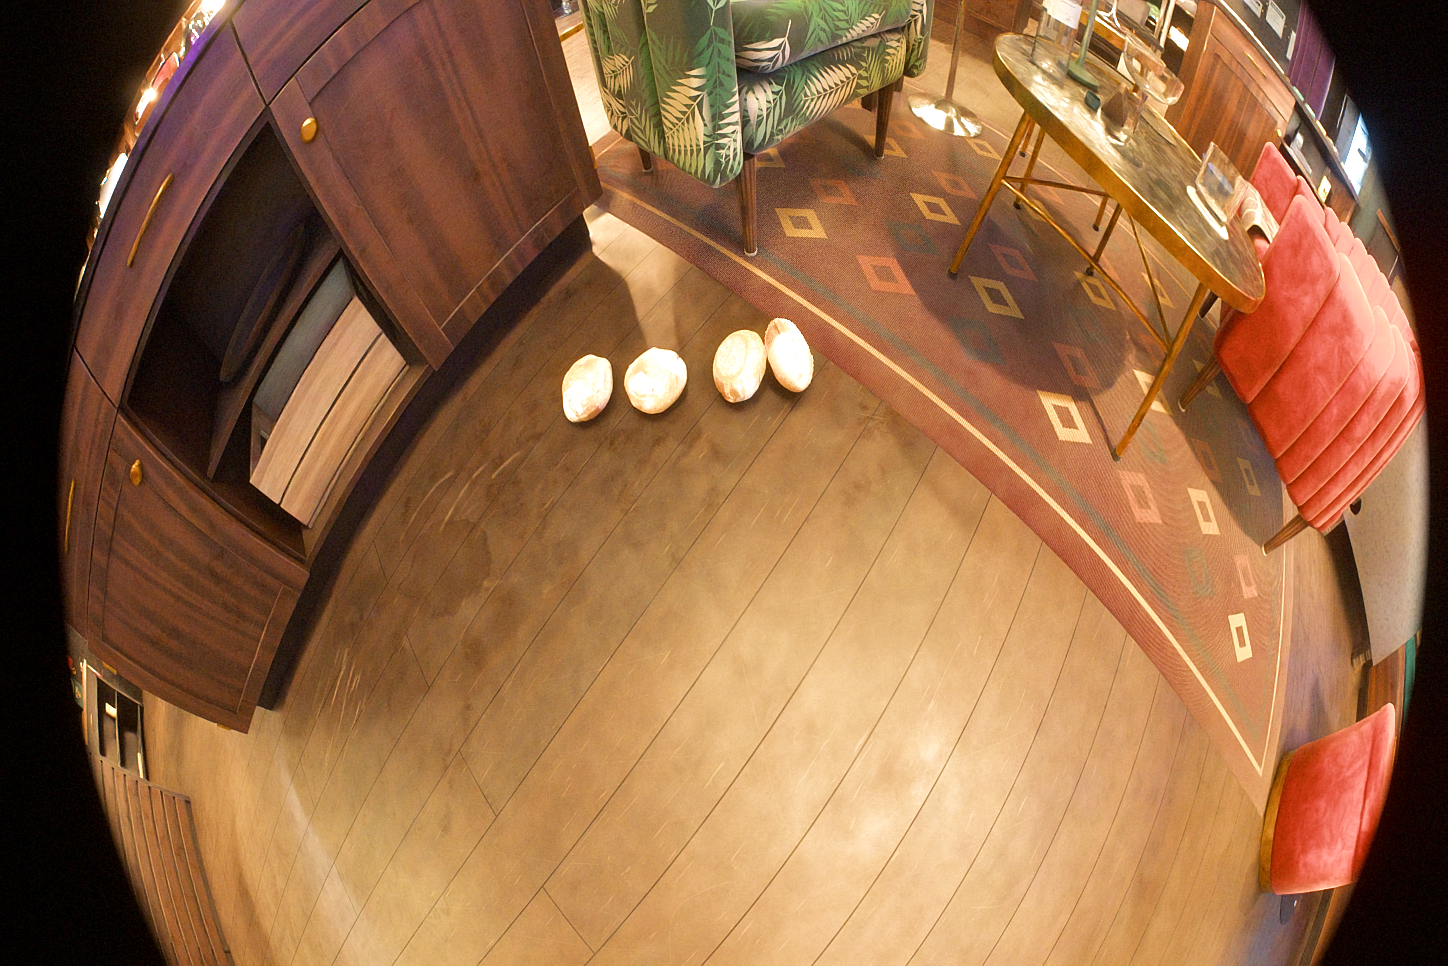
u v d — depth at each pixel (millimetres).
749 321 816
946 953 420
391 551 714
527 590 664
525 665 621
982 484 662
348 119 349
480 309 767
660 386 710
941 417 707
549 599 656
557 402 791
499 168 645
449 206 600
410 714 595
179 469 252
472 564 689
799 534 662
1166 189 319
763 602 631
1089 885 406
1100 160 325
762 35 500
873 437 708
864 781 530
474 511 726
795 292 829
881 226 889
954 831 487
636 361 730
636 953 459
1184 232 286
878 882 476
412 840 511
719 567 654
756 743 562
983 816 487
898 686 570
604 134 1177
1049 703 528
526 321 885
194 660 309
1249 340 372
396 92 397
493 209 682
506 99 574
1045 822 465
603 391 733
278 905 382
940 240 867
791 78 604
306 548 613
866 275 834
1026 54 448
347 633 655
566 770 561
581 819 535
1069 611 571
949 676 566
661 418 755
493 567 683
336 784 537
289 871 434
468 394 830
